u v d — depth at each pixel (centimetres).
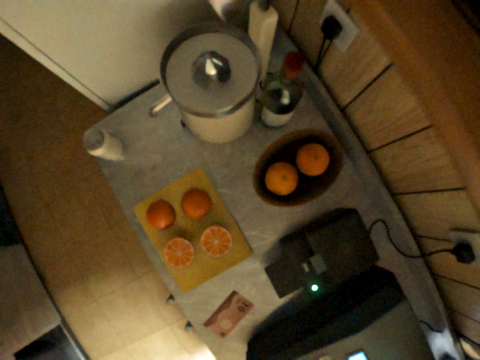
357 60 50.6
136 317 154.7
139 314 154.9
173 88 49.7
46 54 43.1
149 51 61.3
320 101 68.5
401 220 63.6
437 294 62.1
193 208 64.9
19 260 137.8
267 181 65.5
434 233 56.0
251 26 44.1
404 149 52.4
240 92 49.8
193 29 48.7
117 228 158.8
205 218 68.4
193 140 71.8
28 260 145.2
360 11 17.9
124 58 58.4
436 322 66.6
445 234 52.1
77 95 165.1
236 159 71.5
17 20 32.8
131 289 156.1
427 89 16.5
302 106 72.7
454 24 15.9
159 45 61.3
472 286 49.5
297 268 60.4
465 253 43.3
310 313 64.5
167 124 72.1
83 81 56.9
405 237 63.5
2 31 32.6
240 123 60.8
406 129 48.5
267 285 69.1
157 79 74.9
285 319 68.4
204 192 67.6
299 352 53.4
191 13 56.5
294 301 68.8
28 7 32.1
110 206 159.8
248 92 49.6
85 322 154.0
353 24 44.1
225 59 48.4
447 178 44.0
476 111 15.4
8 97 165.1
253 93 50.7
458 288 55.1
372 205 70.8
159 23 54.1
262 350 59.4
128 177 71.0
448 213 48.1
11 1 29.2
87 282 156.1
